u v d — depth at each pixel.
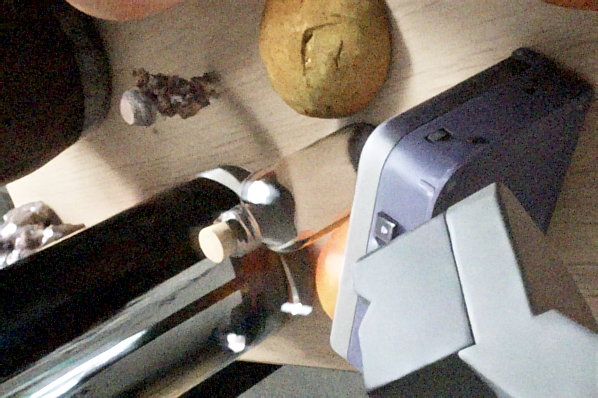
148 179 0.640
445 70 0.425
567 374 0.067
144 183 0.646
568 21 0.374
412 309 0.080
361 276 0.086
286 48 0.446
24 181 0.776
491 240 0.079
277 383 2.308
